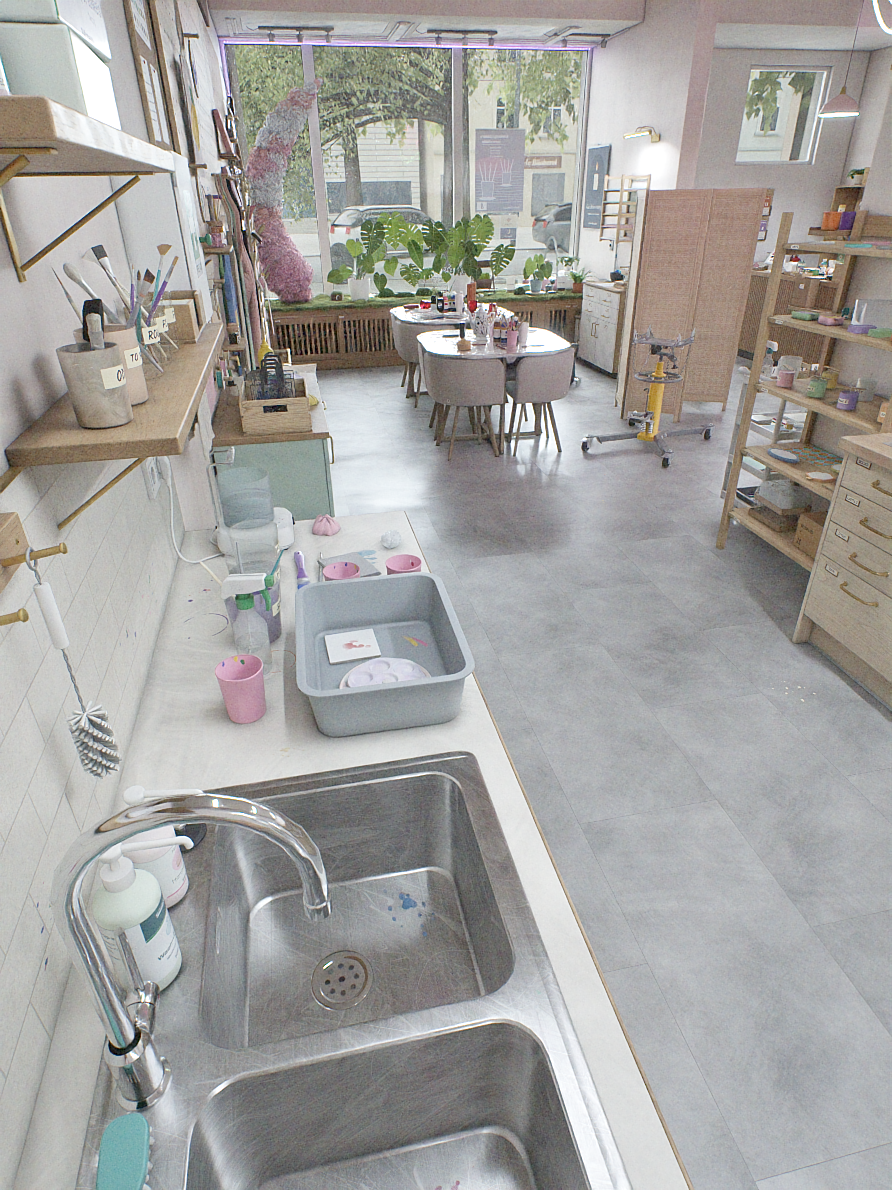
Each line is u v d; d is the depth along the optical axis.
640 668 2.865
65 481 1.010
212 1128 0.718
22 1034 0.695
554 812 2.205
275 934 1.082
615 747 2.459
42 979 0.752
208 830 1.003
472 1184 0.805
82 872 0.547
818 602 2.830
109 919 0.725
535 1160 0.801
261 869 1.112
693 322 5.514
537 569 3.636
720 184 8.683
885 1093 1.506
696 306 5.454
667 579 3.520
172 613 1.537
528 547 3.864
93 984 0.611
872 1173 1.384
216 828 1.008
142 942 0.749
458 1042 0.770
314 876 0.602
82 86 0.721
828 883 1.964
